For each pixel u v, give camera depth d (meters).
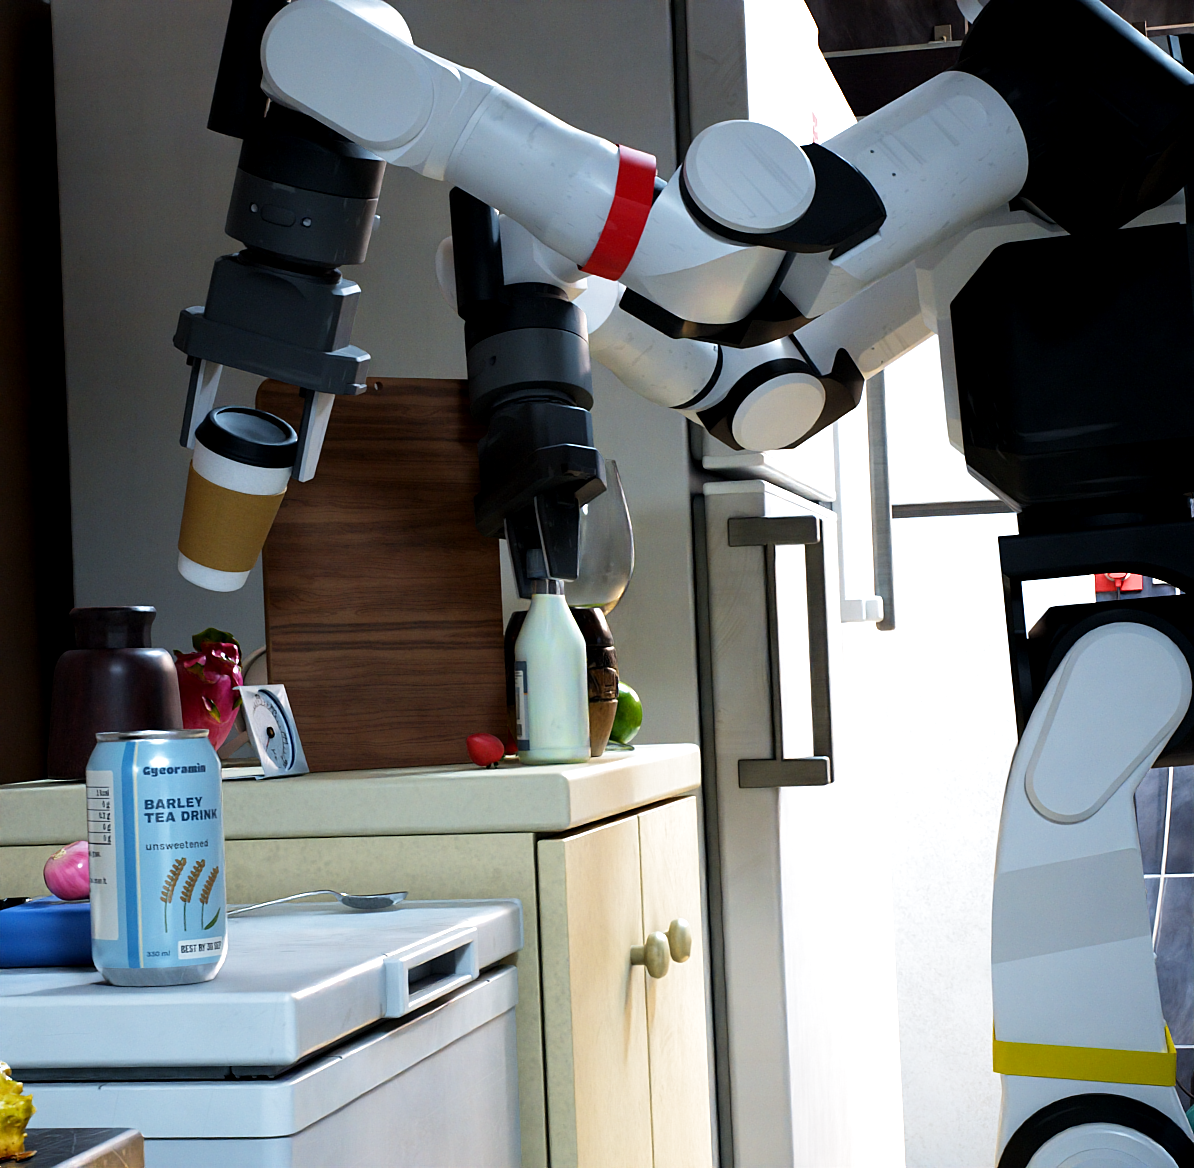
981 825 4.994
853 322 2.385
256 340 1.896
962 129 1.879
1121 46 1.927
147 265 2.932
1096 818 2.097
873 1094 3.705
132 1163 0.924
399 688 2.202
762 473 2.908
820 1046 3.047
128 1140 0.923
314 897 2.006
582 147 1.831
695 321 1.871
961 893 4.999
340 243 1.872
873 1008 3.763
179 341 1.921
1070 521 2.130
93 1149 0.897
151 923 1.476
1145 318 2.063
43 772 2.963
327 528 2.176
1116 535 2.114
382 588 2.199
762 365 2.359
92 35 2.949
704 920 2.802
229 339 1.901
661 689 2.814
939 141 1.871
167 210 2.929
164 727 2.136
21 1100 0.883
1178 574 2.106
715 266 1.819
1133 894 2.106
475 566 2.246
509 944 1.911
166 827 1.478
